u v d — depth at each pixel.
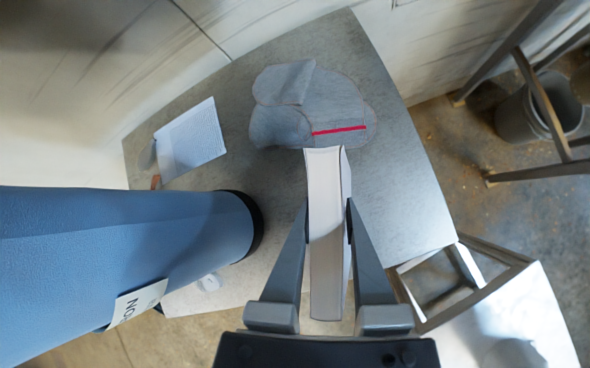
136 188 0.438
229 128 0.383
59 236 0.091
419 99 1.047
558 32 0.629
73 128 0.361
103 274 0.111
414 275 1.087
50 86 0.249
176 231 0.186
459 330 0.450
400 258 0.312
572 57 0.869
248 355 0.072
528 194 0.952
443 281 1.049
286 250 0.125
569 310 0.849
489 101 1.012
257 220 0.341
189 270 0.201
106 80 0.307
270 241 0.359
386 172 0.321
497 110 0.976
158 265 0.157
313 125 0.339
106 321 0.116
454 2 0.404
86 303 0.099
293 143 0.352
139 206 0.162
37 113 0.274
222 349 0.075
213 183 0.387
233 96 0.384
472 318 0.444
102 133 0.428
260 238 0.353
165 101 0.440
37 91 0.240
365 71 0.331
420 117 1.102
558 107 0.753
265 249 0.360
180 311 0.402
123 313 0.126
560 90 0.706
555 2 0.334
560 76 0.659
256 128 0.366
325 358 0.072
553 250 0.901
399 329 0.082
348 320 1.157
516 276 0.424
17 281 0.064
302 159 0.350
